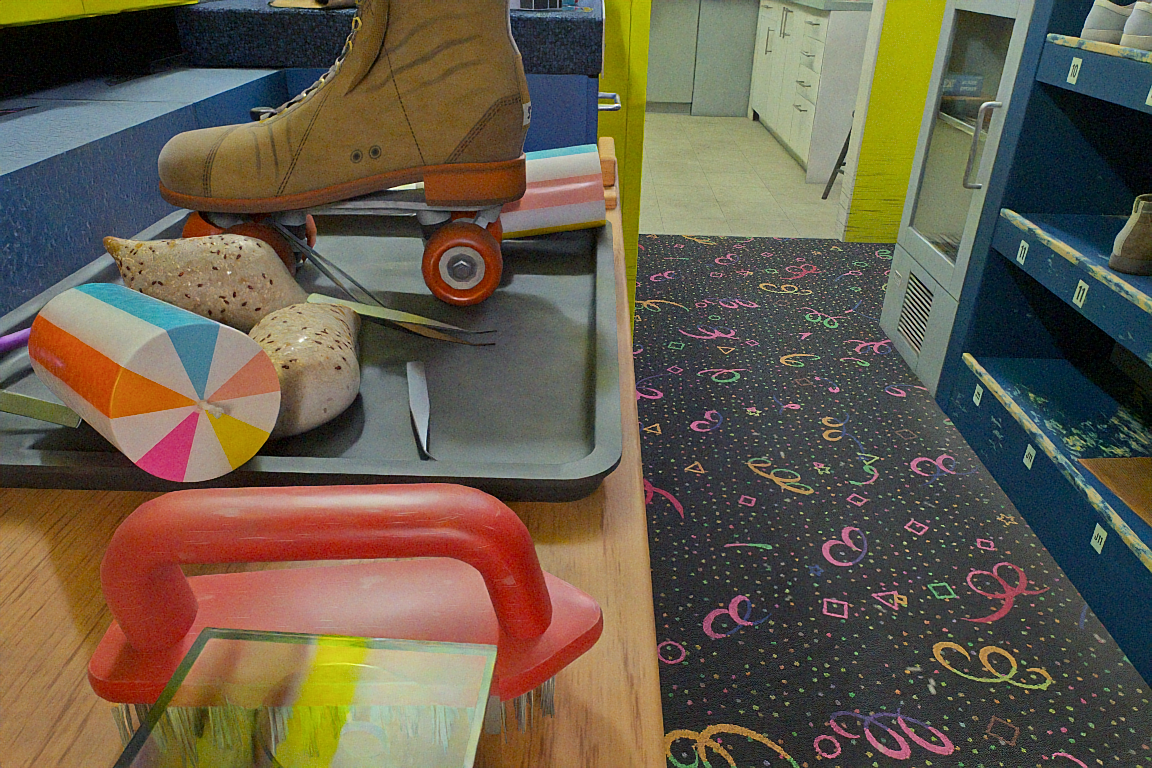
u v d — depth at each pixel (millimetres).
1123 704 1387
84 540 358
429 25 519
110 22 946
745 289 3061
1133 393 2002
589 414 453
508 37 541
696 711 1355
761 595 1603
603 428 408
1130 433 1832
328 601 277
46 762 261
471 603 278
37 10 735
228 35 1025
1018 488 1866
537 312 582
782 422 2197
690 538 1755
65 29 950
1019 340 2143
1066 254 1700
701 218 3864
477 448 423
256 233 552
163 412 329
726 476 1965
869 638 1508
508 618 260
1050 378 2064
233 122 904
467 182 562
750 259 3362
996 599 1608
